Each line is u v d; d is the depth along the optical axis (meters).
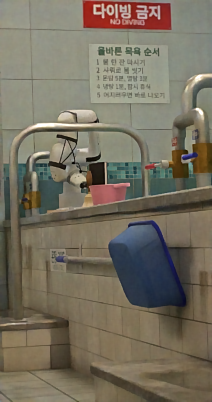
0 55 5.848
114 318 3.493
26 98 5.878
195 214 2.698
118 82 6.030
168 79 6.117
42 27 5.924
